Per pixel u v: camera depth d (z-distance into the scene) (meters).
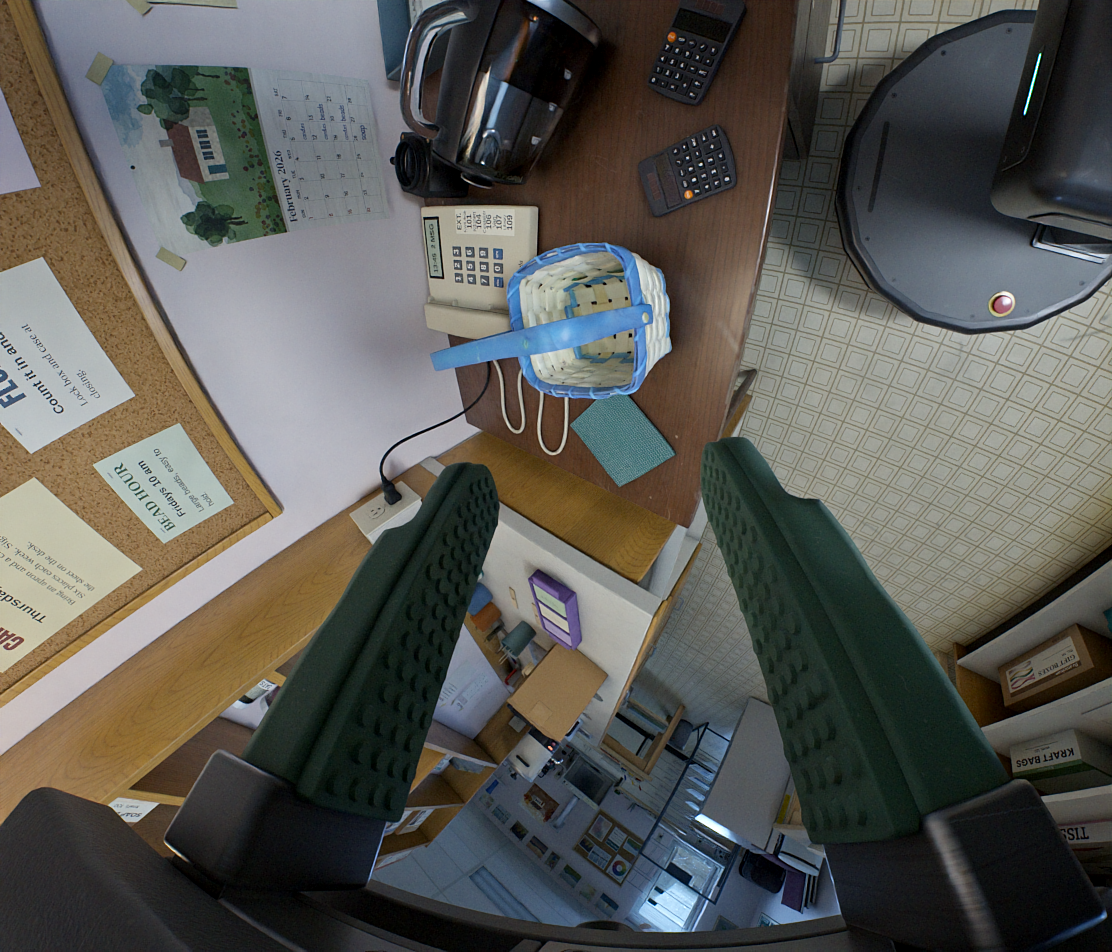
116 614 0.292
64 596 0.233
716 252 0.297
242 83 0.223
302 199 0.354
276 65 0.239
